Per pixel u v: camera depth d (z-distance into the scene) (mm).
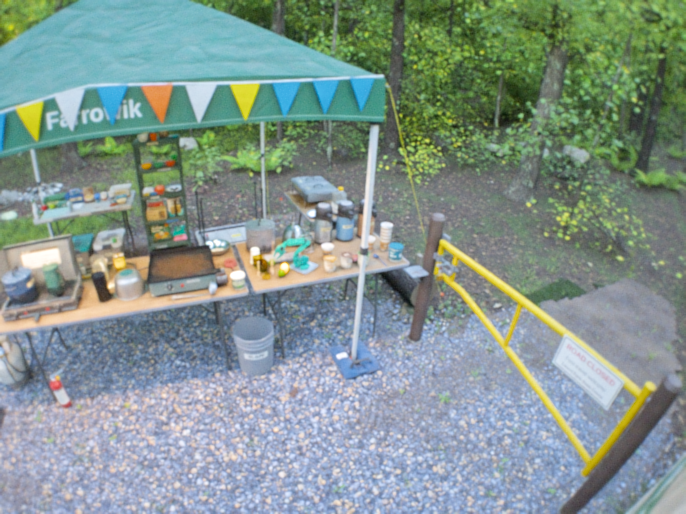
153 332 3169
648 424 1255
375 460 2183
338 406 2572
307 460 2165
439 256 2741
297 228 3085
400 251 2896
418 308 3057
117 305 2259
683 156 8197
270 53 1919
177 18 2035
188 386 2646
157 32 1918
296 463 2144
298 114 1868
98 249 4047
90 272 2602
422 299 3002
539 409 2503
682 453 1908
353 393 2682
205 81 1624
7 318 1972
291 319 3460
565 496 1842
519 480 1994
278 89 1750
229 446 2215
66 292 2258
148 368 2770
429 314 3504
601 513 1680
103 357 2823
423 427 2405
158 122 1628
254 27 2067
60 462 1901
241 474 2049
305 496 1945
